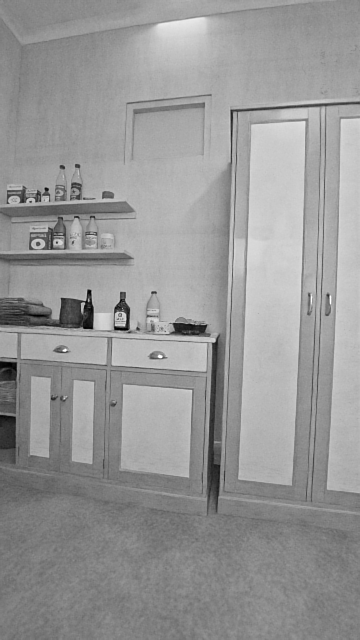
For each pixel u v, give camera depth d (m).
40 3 1.848
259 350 1.340
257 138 1.338
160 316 1.920
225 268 1.843
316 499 1.290
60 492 1.468
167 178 1.909
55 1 1.835
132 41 1.951
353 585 0.985
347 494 1.264
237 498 1.350
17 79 2.092
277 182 1.323
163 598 0.926
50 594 0.919
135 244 1.949
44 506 1.360
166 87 1.909
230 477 1.359
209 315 1.862
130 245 1.955
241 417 1.355
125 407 1.414
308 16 1.744
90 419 1.448
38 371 1.493
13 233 2.118
